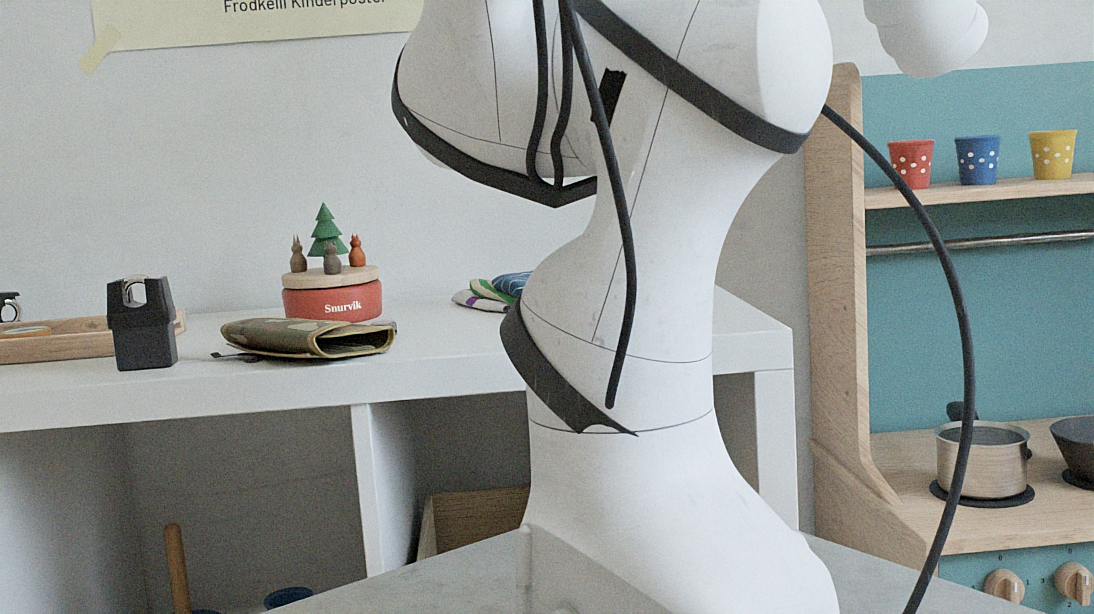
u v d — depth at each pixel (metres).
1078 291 1.298
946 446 1.057
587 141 0.540
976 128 1.260
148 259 1.250
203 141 1.233
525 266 1.278
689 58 0.497
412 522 1.192
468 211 1.264
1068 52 1.278
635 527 0.542
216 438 1.287
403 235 1.264
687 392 0.564
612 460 0.555
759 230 1.288
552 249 1.277
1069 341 1.308
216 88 1.225
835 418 1.214
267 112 1.233
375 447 0.912
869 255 1.276
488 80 0.540
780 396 0.900
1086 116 1.266
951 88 1.251
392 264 1.268
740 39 0.488
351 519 1.313
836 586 0.667
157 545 1.303
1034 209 1.279
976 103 1.256
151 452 1.285
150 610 1.315
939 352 1.300
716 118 0.500
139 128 1.227
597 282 0.542
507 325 0.596
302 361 0.899
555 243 1.276
